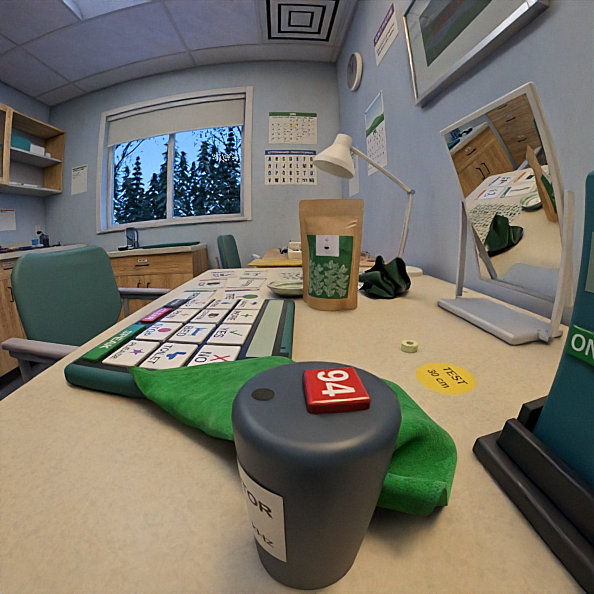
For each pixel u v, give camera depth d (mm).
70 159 1869
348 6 1090
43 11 721
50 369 205
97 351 212
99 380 178
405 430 125
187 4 1007
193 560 71
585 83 203
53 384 181
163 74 1754
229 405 141
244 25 1293
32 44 906
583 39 179
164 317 331
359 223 401
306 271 455
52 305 512
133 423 154
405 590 57
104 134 1849
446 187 697
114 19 972
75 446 120
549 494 67
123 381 178
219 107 1912
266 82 1845
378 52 967
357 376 64
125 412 165
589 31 166
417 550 72
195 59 1646
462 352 260
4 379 1143
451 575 58
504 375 200
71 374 179
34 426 125
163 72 1739
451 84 544
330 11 1158
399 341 303
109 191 2077
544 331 258
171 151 2039
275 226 2150
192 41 1396
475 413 157
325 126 1967
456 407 169
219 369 189
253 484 51
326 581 60
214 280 717
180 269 1796
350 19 1215
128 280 1793
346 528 50
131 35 1166
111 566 59
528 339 258
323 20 1256
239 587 62
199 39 1387
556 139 288
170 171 2083
